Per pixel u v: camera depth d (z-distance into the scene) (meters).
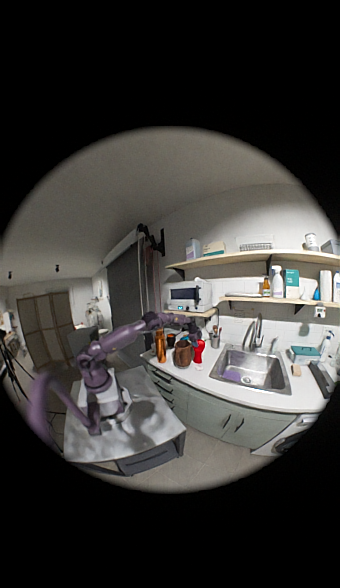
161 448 0.403
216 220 0.794
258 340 0.750
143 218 1.153
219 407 0.475
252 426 0.318
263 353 0.657
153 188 0.657
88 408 0.217
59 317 1.548
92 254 1.981
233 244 0.764
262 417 0.289
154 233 1.334
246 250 0.596
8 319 1.084
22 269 1.045
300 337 0.482
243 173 0.337
